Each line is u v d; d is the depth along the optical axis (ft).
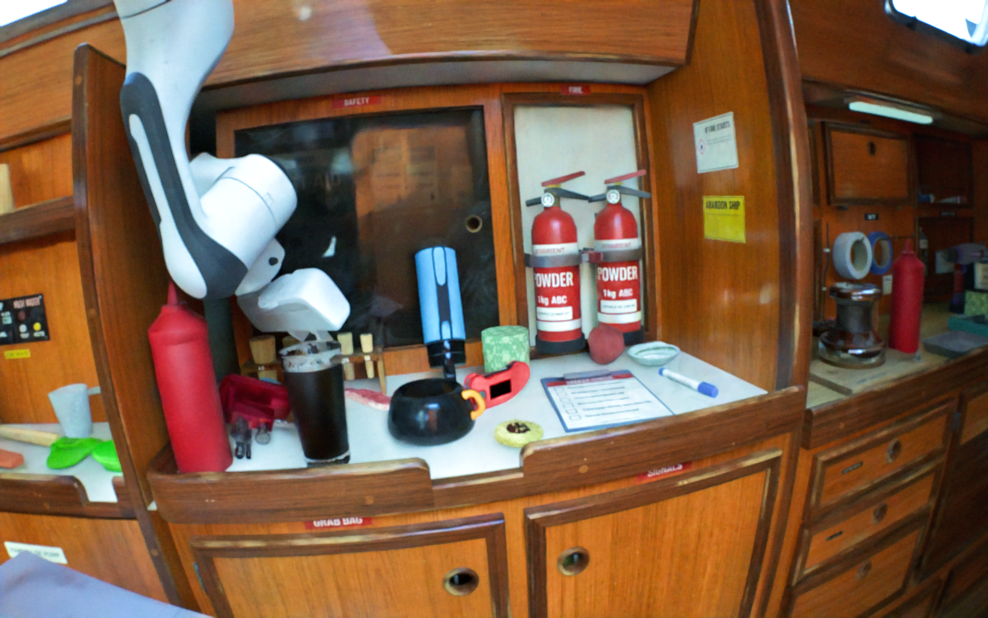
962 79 2.880
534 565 1.901
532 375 2.986
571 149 3.250
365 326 4.222
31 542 1.615
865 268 3.550
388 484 1.758
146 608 1.029
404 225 4.243
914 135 3.660
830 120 3.513
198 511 1.663
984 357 2.311
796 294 2.014
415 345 3.245
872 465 2.218
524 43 2.472
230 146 2.824
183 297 2.396
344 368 2.863
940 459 2.361
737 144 2.339
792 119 1.888
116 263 1.714
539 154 3.223
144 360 1.893
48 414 2.551
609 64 2.722
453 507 1.879
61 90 2.043
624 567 2.003
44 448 2.184
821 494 2.137
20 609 0.895
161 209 1.462
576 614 2.006
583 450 1.856
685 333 3.105
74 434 2.416
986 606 2.889
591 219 3.335
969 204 3.938
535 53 2.506
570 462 1.855
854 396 2.097
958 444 2.372
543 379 2.854
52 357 2.516
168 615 1.018
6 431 2.158
